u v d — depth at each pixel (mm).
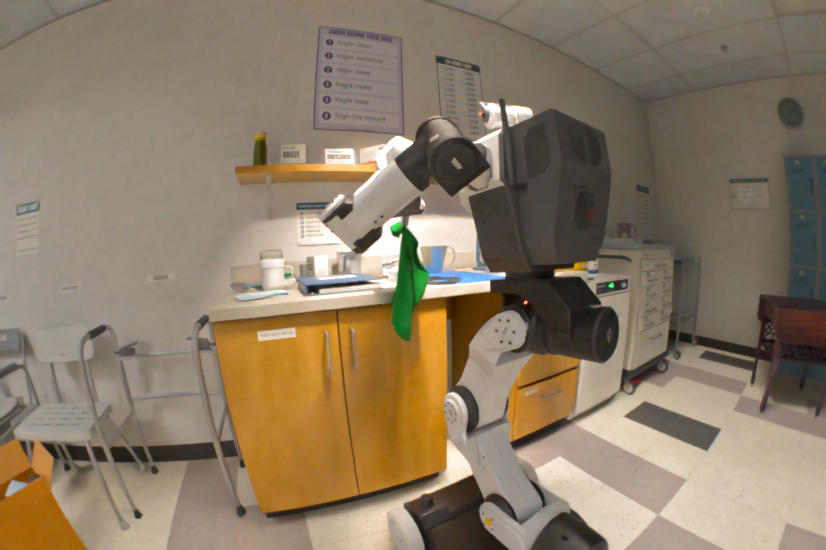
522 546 643
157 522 846
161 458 1263
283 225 1468
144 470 1137
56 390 877
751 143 1729
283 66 1349
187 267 1293
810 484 478
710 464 1001
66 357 910
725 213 2168
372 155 1472
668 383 1931
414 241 1002
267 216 1424
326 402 1031
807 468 572
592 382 1645
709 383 1764
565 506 726
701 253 2484
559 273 1437
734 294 2158
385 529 1036
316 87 1437
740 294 2094
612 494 1054
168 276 1254
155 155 1152
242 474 1301
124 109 1027
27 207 813
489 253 703
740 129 1799
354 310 1041
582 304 596
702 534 653
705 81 1887
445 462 1267
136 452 1196
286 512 1075
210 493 1120
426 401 1191
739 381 1645
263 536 936
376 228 676
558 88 2123
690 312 2649
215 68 1203
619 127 2507
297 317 967
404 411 1157
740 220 2022
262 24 1254
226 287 1383
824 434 657
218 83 1227
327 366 1021
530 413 1445
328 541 958
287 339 960
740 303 2097
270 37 1288
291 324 961
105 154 1023
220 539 869
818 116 920
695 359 2237
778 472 694
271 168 1205
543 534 637
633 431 1474
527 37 1962
